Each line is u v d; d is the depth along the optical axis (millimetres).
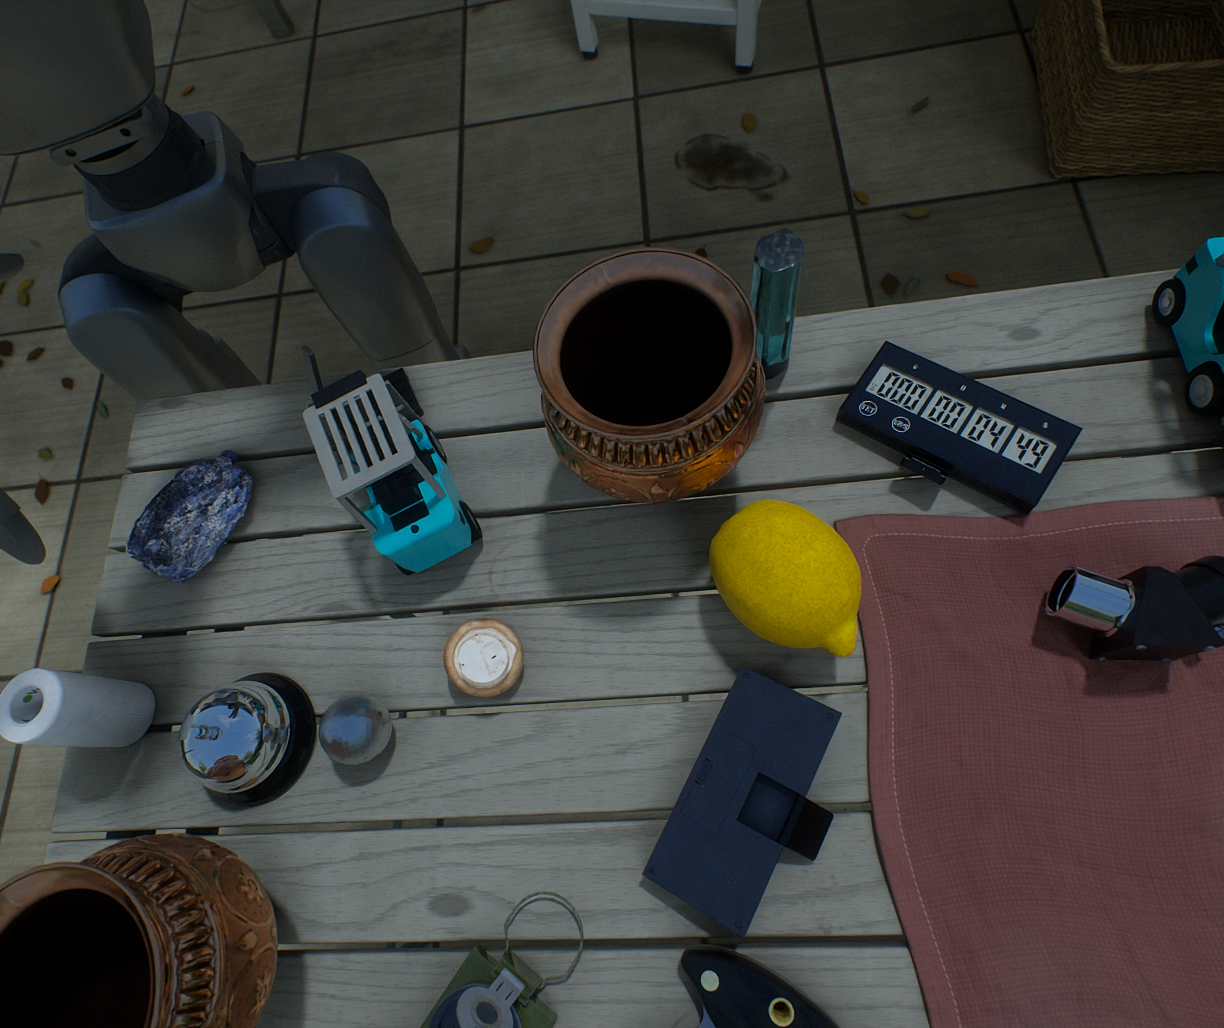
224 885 349
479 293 1459
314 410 421
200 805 452
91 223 580
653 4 1460
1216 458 426
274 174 628
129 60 472
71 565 1394
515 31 1701
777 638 388
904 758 396
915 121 1431
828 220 1384
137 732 466
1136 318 462
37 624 1361
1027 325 473
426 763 439
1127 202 1297
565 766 425
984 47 1465
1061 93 1287
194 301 1572
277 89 1763
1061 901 364
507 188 1541
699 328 441
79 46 449
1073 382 455
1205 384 422
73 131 495
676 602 448
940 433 440
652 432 346
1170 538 414
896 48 1503
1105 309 468
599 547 468
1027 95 1409
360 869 424
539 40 1677
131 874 335
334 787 443
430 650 462
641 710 429
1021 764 386
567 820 1097
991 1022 352
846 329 492
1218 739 376
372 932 411
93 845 454
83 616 1351
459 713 1178
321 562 496
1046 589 414
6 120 475
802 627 376
